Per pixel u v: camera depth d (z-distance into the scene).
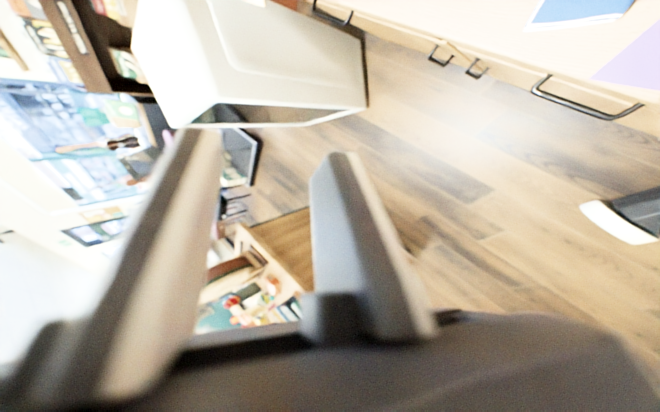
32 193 3.484
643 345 0.849
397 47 0.924
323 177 0.062
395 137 1.118
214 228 2.977
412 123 1.030
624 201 0.635
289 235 1.156
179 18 0.525
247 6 0.613
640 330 0.833
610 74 0.199
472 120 0.871
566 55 0.211
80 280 4.967
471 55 0.434
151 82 0.835
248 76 0.658
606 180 0.711
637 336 0.848
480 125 0.862
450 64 0.834
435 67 0.870
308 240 1.169
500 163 0.877
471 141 0.907
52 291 3.668
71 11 1.914
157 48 0.655
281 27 0.696
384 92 1.048
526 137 0.789
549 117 0.729
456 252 1.198
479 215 1.025
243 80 0.650
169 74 0.687
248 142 1.999
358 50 0.978
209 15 0.558
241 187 2.812
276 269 1.014
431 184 1.109
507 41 0.232
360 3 0.307
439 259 1.294
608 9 0.181
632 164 0.661
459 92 0.857
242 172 2.399
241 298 1.317
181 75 0.634
